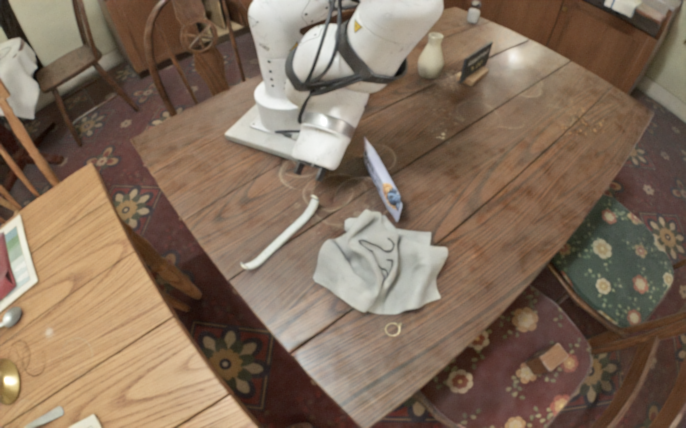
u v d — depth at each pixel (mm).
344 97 498
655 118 1878
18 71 1145
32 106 1309
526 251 533
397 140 675
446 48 889
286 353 1127
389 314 482
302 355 449
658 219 1405
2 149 712
